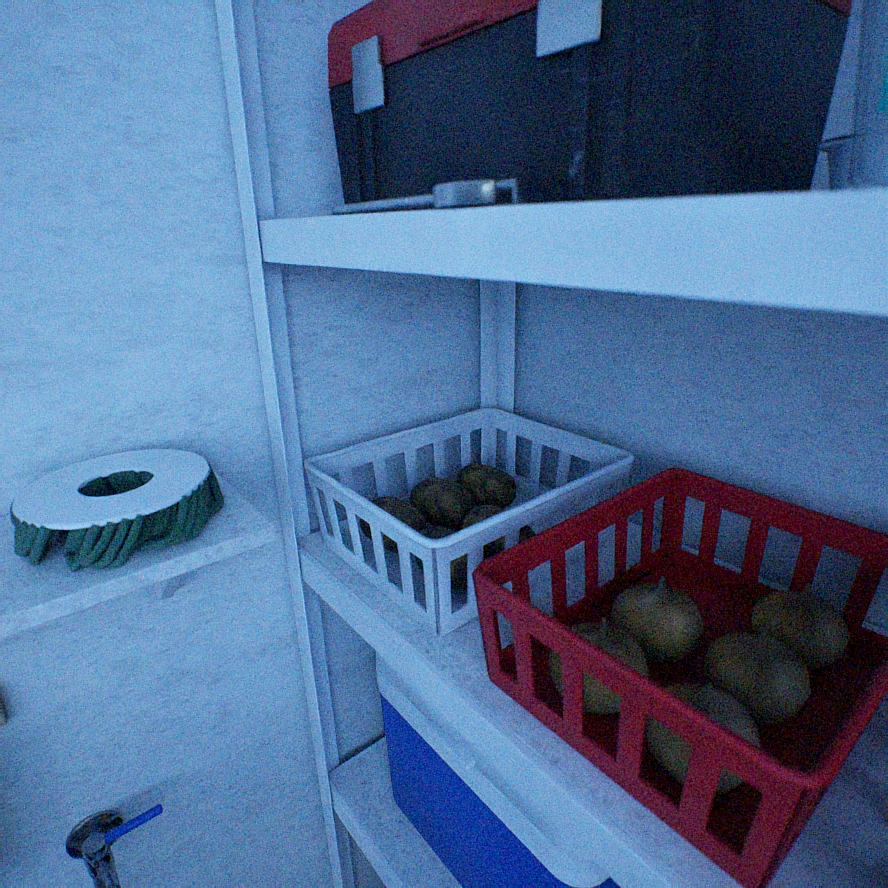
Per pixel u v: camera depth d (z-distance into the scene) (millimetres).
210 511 507
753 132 322
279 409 614
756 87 310
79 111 485
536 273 297
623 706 351
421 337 779
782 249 205
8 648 552
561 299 760
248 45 535
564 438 722
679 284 238
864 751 400
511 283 793
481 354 827
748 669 410
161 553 451
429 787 680
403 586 549
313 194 634
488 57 373
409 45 428
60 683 591
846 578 560
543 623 383
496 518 516
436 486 700
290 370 647
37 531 422
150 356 570
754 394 590
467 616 543
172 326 576
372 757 861
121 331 548
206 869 772
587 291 724
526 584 482
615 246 258
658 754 371
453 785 627
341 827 891
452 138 420
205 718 713
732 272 220
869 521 532
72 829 636
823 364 533
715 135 299
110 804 660
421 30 415
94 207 509
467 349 838
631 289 256
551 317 780
